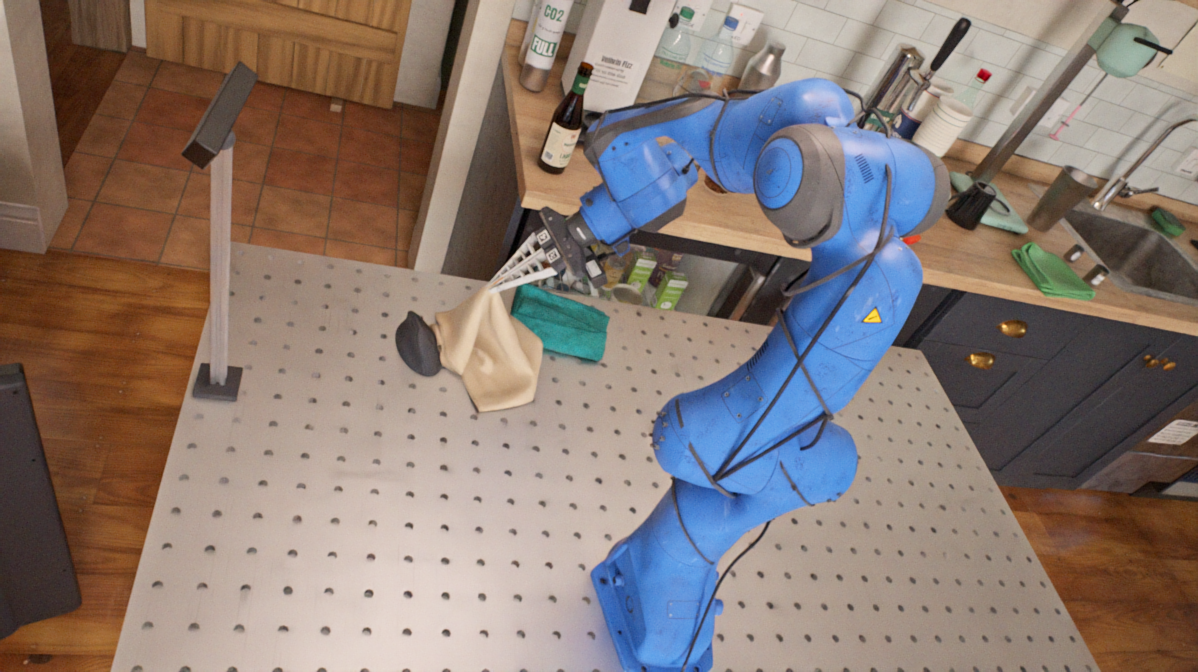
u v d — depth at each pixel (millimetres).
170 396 1984
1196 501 3141
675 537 1002
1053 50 2101
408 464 1166
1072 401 2334
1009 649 1280
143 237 2319
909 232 814
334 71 3047
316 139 2921
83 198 2349
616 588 1107
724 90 935
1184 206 2594
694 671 1066
